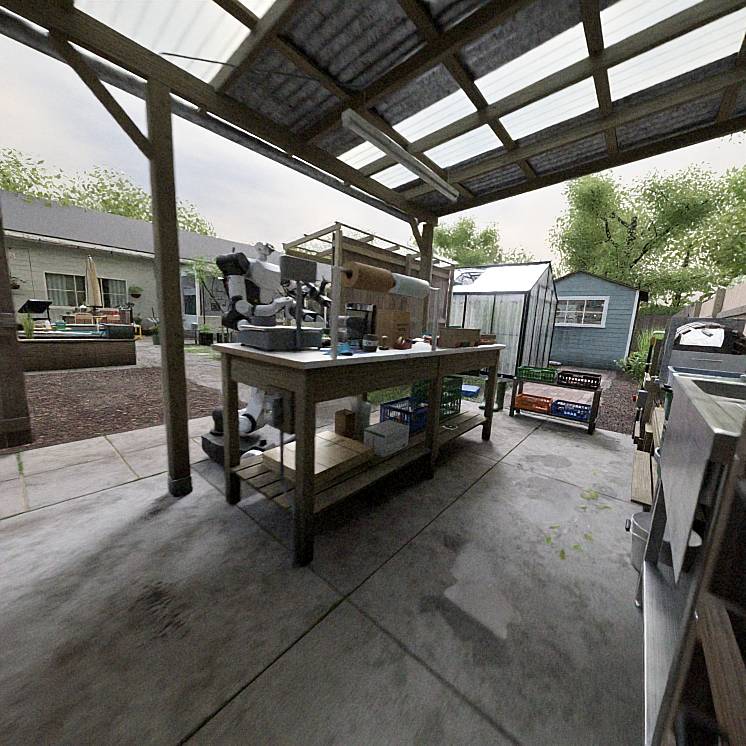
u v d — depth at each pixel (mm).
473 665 975
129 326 5718
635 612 1189
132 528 1504
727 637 362
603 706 885
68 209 12799
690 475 613
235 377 1586
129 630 1028
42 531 1455
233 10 1302
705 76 1710
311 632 1051
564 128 2133
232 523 1576
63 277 10715
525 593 1249
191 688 878
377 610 1143
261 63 1601
